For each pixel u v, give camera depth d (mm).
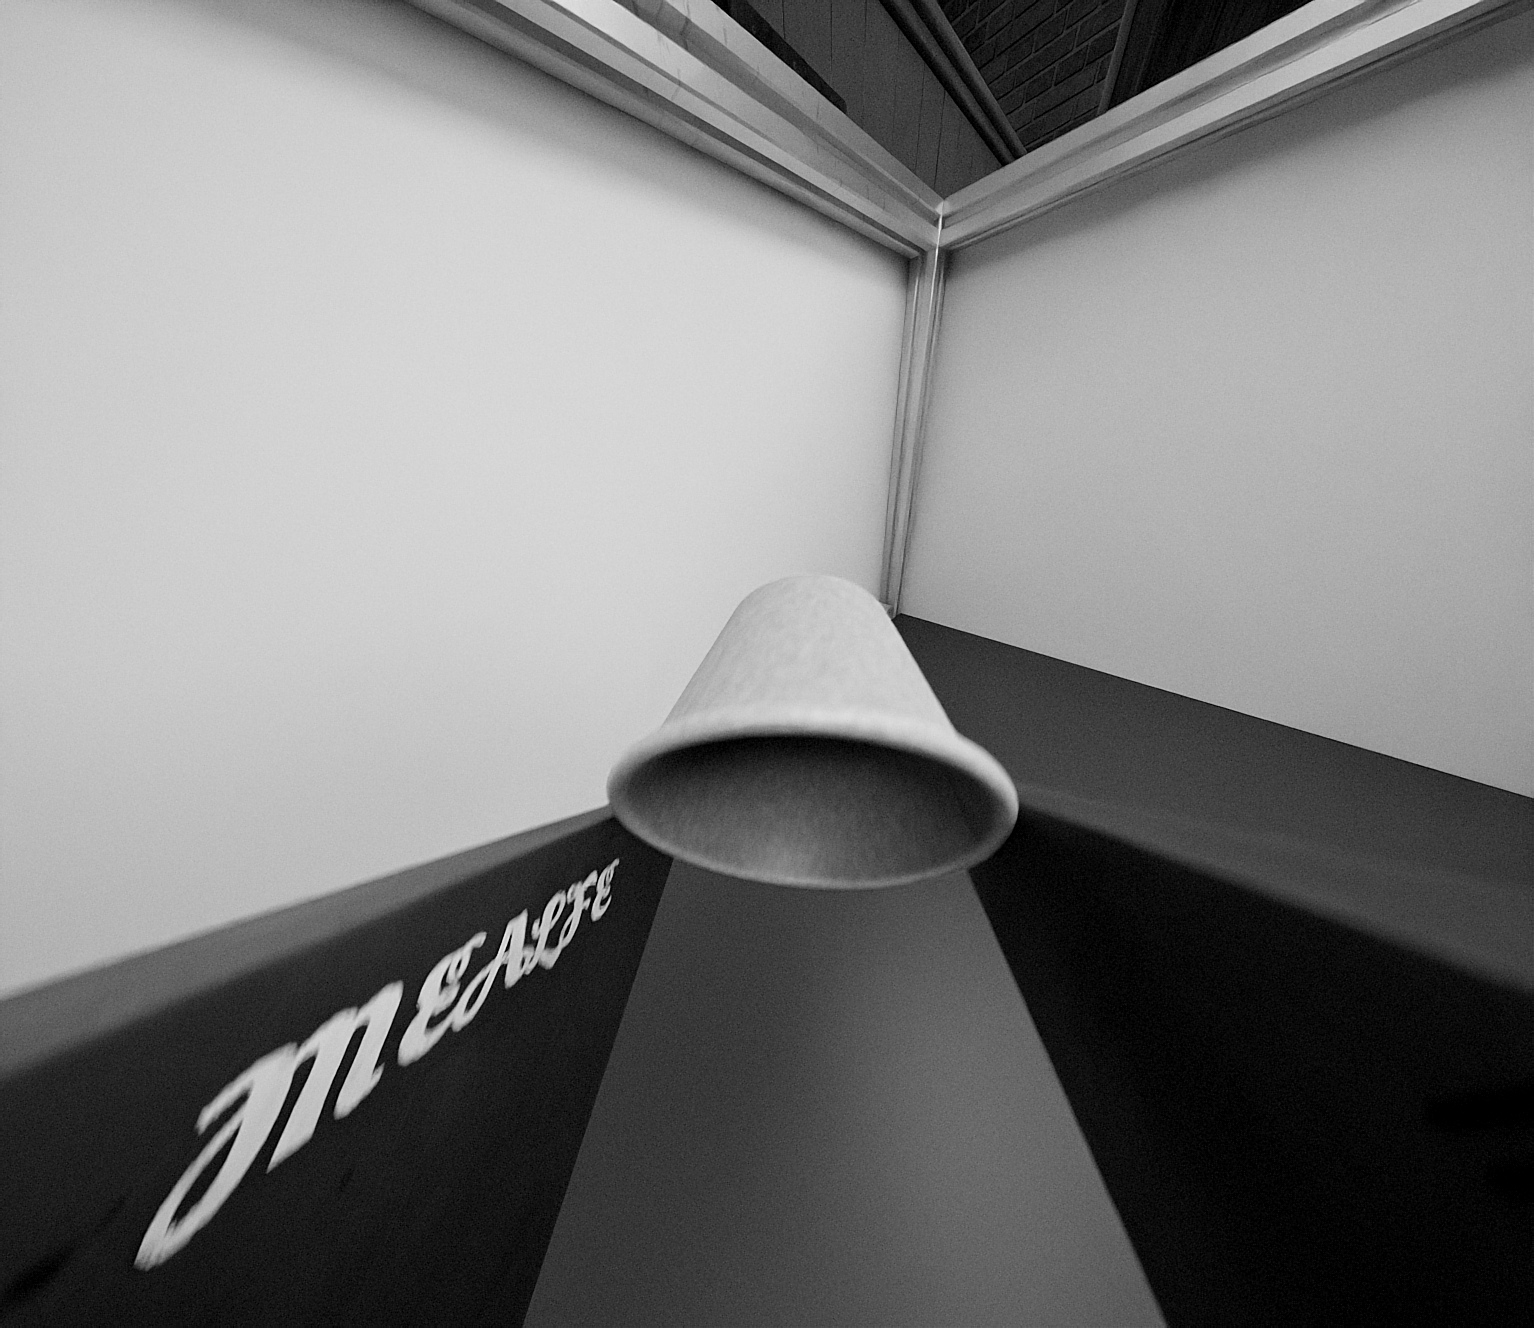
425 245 169
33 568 131
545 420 229
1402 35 201
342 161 146
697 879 326
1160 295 327
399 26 143
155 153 120
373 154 150
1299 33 219
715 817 83
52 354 120
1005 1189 177
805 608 66
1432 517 283
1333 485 309
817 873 82
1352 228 252
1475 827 294
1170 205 300
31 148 108
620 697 354
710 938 285
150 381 134
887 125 693
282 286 147
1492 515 265
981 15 1159
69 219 115
